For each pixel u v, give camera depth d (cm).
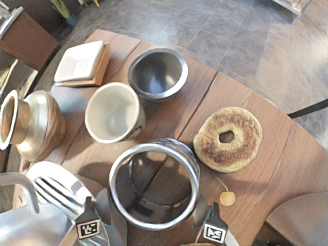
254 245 12.3
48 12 111.8
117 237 11.0
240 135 16.8
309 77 87.3
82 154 22.3
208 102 21.1
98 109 18.7
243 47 102.7
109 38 27.3
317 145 16.3
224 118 17.6
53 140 18.3
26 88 122.2
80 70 23.2
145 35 118.9
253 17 109.4
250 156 15.8
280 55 96.3
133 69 17.7
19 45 82.1
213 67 102.2
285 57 95.1
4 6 48.7
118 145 21.6
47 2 99.3
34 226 7.1
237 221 16.5
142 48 25.1
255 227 15.6
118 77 24.3
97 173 21.2
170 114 21.5
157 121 21.6
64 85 22.3
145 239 17.8
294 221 9.7
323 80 83.5
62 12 117.1
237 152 16.3
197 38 110.2
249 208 16.7
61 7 115.1
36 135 15.5
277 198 16.1
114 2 145.9
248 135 16.3
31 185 8.5
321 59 87.6
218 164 16.7
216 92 21.2
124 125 21.3
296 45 95.8
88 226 7.1
